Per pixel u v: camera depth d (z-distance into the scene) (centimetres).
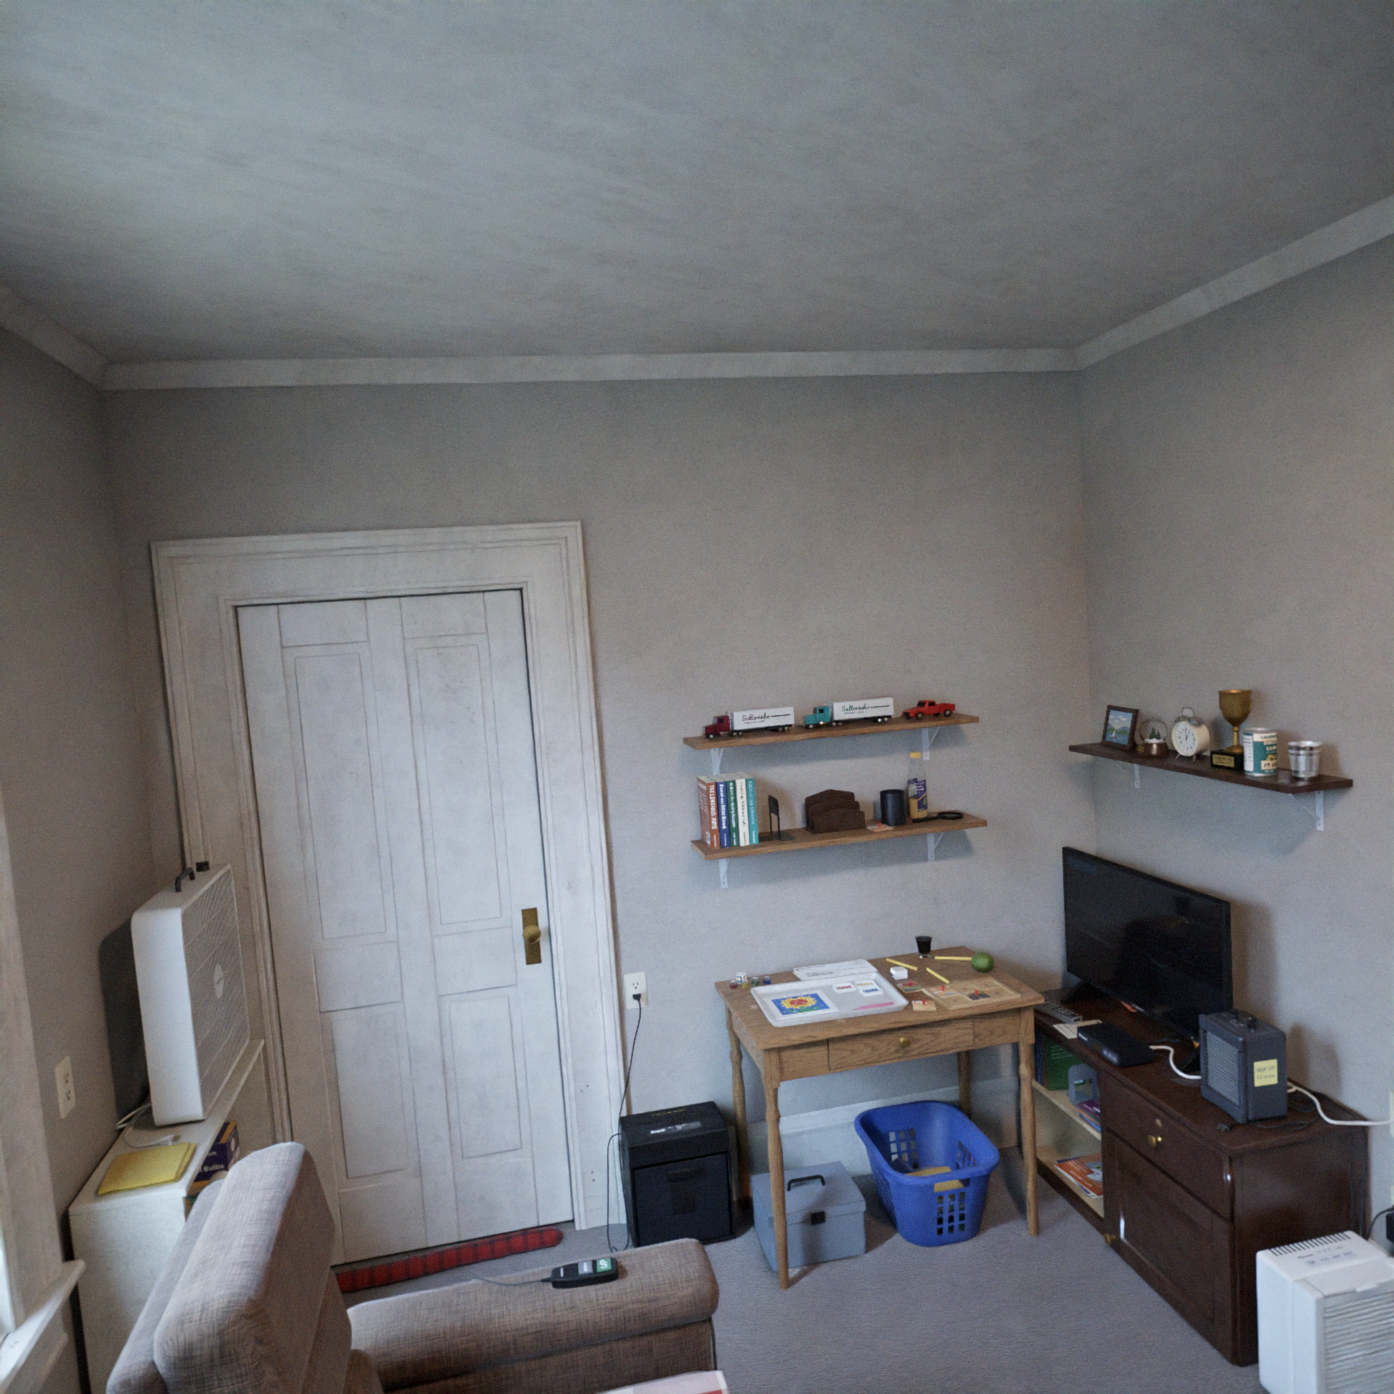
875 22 138.6
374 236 199.7
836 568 323.9
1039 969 349.0
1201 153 188.1
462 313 251.2
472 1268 302.6
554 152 169.8
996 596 336.5
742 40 140.6
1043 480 337.4
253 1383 128.2
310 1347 144.9
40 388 236.5
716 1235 306.3
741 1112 319.6
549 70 144.8
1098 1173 319.1
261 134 157.1
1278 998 273.9
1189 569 293.4
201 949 249.6
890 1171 294.2
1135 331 304.1
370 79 143.8
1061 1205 313.3
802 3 133.1
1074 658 344.1
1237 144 185.4
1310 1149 243.7
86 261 202.0
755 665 320.2
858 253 228.4
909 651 331.1
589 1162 317.5
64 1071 216.3
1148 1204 270.8
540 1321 186.4
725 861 322.0
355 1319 188.8
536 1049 316.3
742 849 302.1
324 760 297.6
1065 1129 342.2
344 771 299.0
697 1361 193.5
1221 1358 247.0
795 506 319.7
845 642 326.2
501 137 163.4
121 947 256.4
